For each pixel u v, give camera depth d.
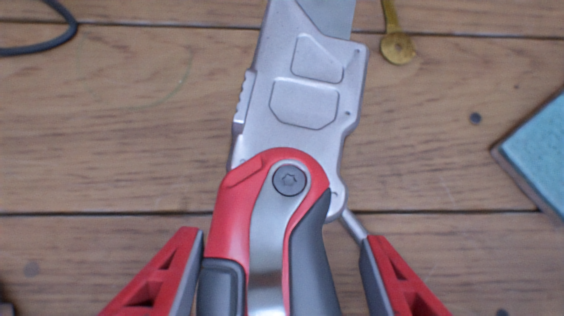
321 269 0.087
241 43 0.282
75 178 0.250
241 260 0.085
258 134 0.101
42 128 0.256
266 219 0.088
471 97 0.287
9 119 0.256
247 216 0.088
